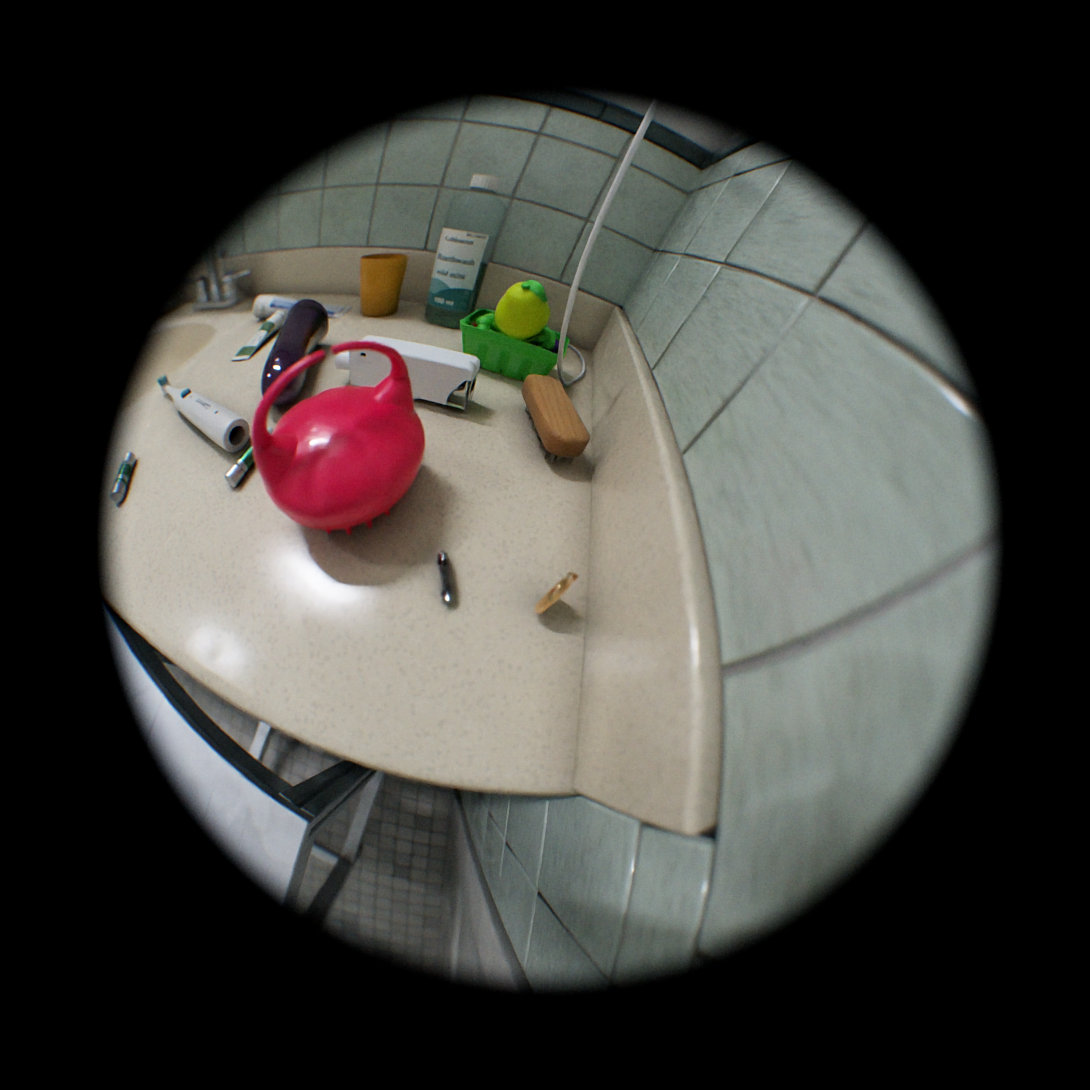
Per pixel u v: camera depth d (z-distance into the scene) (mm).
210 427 114
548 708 147
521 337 244
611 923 57
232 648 92
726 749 70
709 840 57
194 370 142
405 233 253
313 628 121
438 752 116
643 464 164
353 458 113
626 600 143
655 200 205
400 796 593
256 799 97
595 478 241
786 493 79
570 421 226
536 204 232
